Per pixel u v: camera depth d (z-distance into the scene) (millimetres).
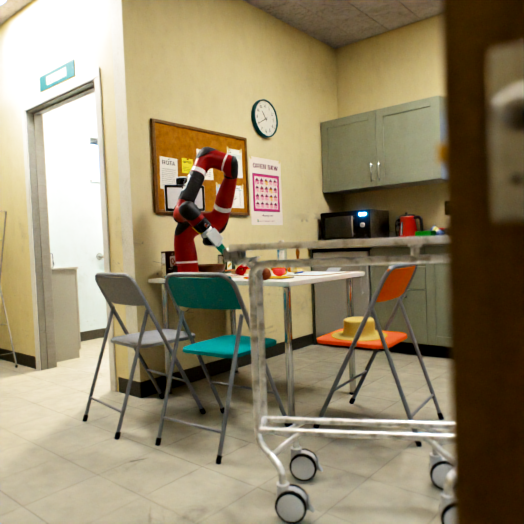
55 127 4944
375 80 4600
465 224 455
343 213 4375
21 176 3965
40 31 3639
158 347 3182
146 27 3126
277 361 3904
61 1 3427
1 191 4222
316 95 4593
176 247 2976
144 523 1659
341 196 4903
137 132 3069
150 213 3140
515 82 420
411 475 1921
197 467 2068
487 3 434
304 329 4422
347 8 4023
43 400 3109
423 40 4290
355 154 4415
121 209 3102
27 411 2902
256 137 3935
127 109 3014
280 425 2512
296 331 4329
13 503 1828
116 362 3232
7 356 4321
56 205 4947
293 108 4317
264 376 1850
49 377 3687
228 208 2948
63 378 3640
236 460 2120
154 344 2581
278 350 4129
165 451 2245
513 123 416
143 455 2211
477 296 453
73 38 3353
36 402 3073
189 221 2584
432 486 1829
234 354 2189
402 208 4499
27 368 4011
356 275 2892
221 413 2730
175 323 3290
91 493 1881
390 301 3996
